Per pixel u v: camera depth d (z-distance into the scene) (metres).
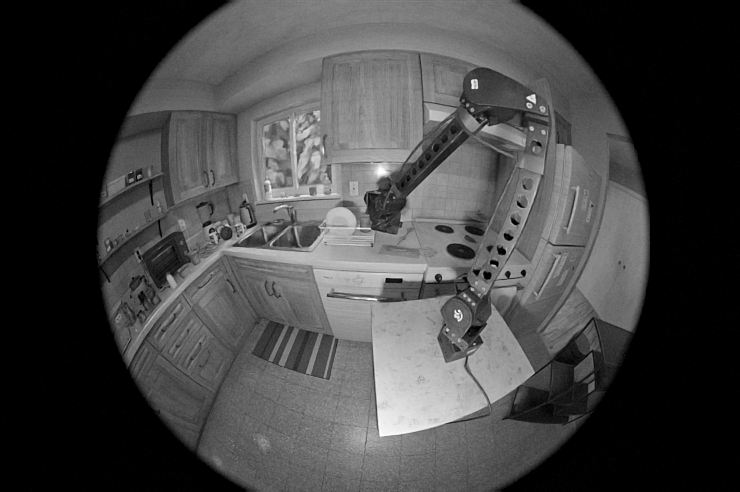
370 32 0.392
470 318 0.238
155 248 0.337
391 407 0.209
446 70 0.509
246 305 1.093
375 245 0.924
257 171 1.248
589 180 0.275
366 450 0.389
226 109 0.680
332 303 0.940
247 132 0.999
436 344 0.347
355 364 1.034
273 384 0.749
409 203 1.236
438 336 0.356
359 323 1.014
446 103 0.623
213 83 0.386
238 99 0.638
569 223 0.403
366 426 0.566
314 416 0.594
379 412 0.199
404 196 0.416
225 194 1.267
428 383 0.252
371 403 0.735
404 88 0.614
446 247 0.878
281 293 0.995
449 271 0.724
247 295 1.099
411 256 0.810
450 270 0.721
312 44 0.429
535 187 0.126
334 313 0.987
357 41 0.437
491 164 1.001
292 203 1.317
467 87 0.133
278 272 0.904
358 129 0.749
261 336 1.132
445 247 0.887
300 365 0.962
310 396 0.738
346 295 0.827
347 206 1.288
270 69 0.498
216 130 0.717
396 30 0.370
